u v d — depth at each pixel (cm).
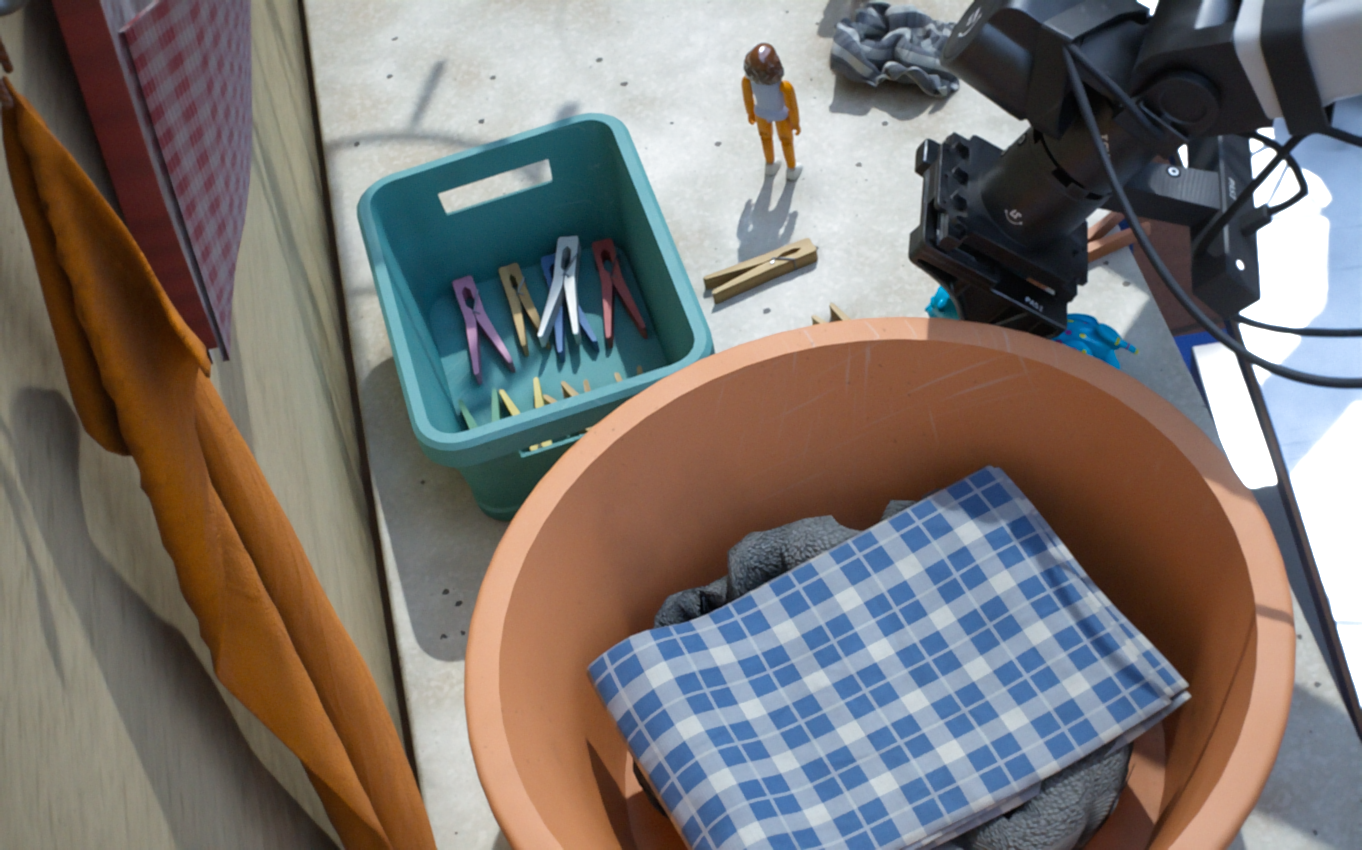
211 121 83.7
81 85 75.4
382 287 128.4
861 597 112.6
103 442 67.6
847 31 145.6
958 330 115.7
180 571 69.7
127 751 66.3
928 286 135.5
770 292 137.1
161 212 80.4
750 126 146.8
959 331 115.7
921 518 115.2
